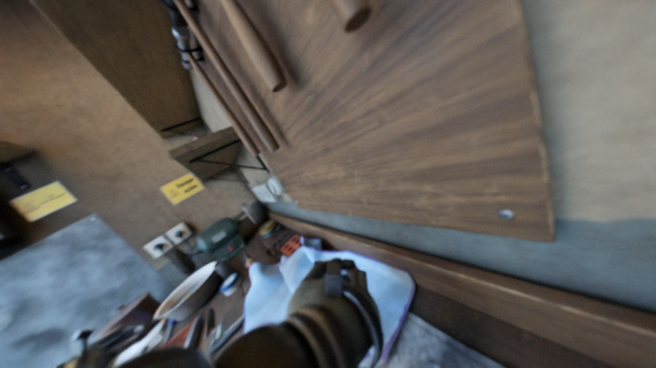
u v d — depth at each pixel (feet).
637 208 0.291
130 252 2.497
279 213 2.911
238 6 0.528
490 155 0.374
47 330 1.958
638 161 0.264
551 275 0.469
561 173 0.344
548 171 0.324
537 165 0.326
